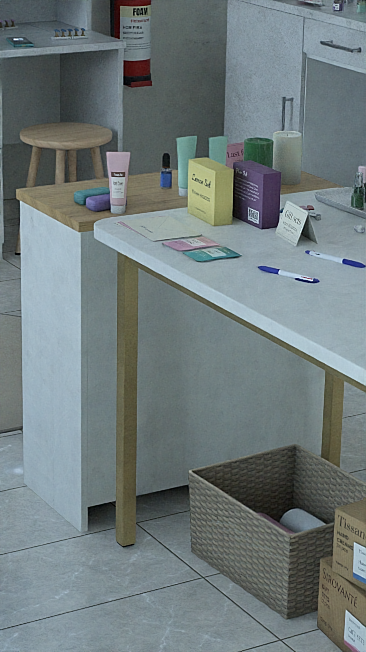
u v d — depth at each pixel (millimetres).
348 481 3697
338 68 5841
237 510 3548
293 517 3758
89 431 3769
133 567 3681
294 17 5754
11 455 4247
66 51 5691
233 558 3604
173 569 3676
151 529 3861
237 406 3962
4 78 6131
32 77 6187
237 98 6154
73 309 3691
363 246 3421
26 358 3959
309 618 3480
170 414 3870
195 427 3917
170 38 6480
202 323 3839
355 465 4228
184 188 3805
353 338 2885
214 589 3592
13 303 5398
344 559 3296
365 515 3260
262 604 3533
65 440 3835
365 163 6025
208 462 3968
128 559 3717
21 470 4160
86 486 3807
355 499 3682
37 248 3809
